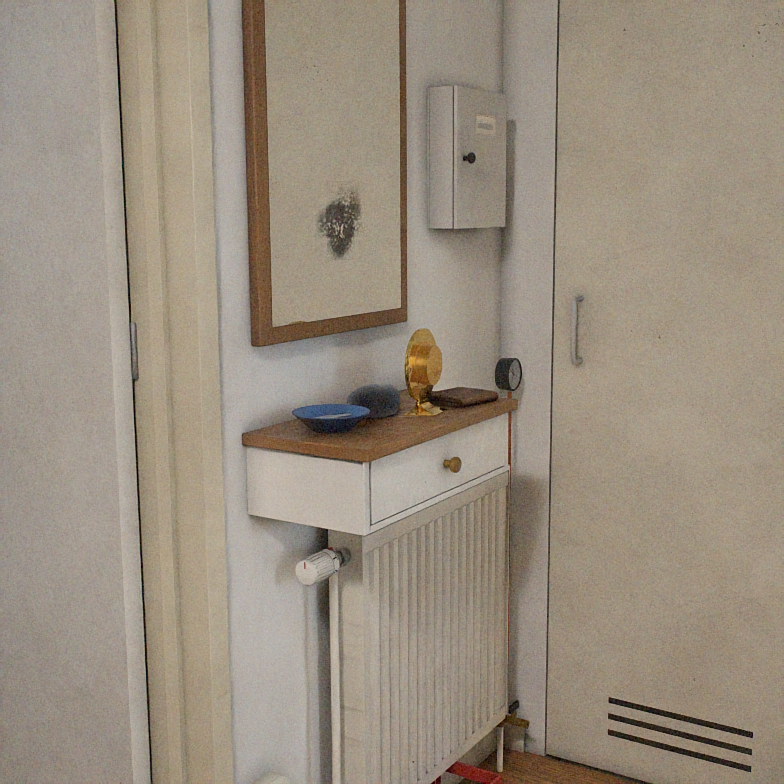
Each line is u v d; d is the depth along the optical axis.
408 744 2.147
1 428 1.876
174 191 1.649
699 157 2.254
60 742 1.913
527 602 2.623
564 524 2.540
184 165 1.631
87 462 1.771
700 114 2.240
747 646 2.348
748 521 2.308
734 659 2.368
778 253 2.197
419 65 2.158
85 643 1.839
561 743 2.629
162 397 1.707
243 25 1.703
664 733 2.481
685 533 2.386
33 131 1.727
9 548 1.912
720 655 2.383
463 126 2.185
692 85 2.240
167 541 1.747
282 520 1.780
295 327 1.851
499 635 2.444
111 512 1.758
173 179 1.647
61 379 1.776
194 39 1.603
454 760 2.309
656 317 2.351
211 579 1.736
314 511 1.741
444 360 2.342
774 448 2.257
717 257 2.263
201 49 1.617
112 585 1.782
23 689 1.948
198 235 1.645
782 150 2.165
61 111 1.687
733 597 2.349
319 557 1.873
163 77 1.628
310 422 1.763
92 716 1.856
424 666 2.162
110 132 1.665
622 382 2.414
